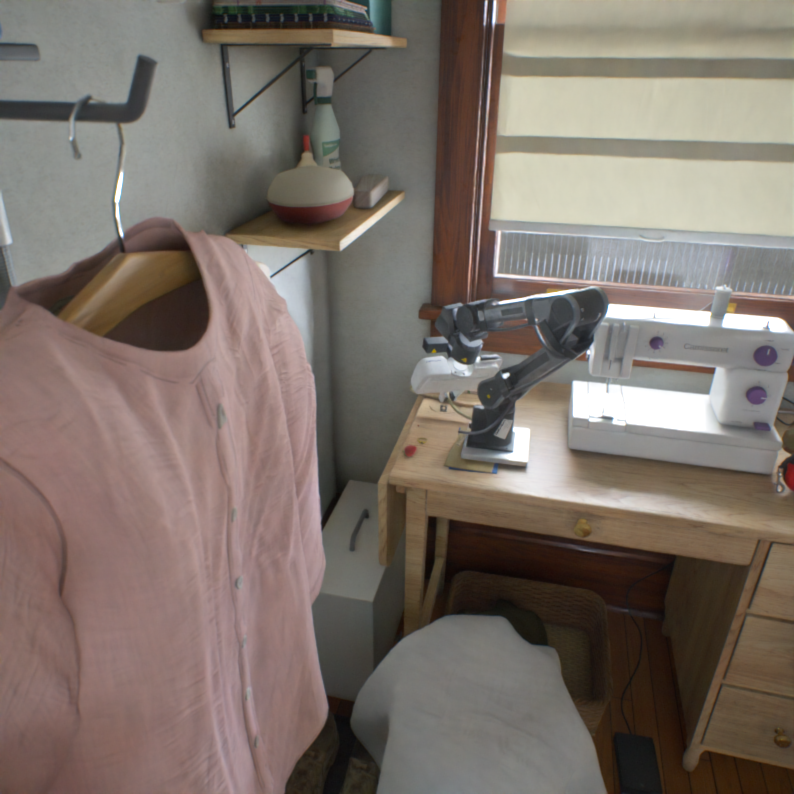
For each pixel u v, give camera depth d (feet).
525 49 4.606
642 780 4.861
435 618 6.403
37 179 2.408
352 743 5.212
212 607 1.516
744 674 4.415
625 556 6.177
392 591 5.764
